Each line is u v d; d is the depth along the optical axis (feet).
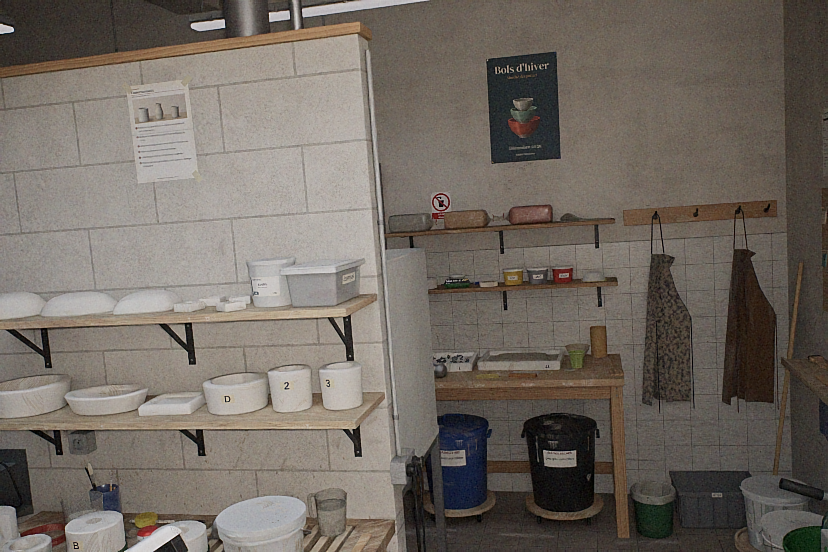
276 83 7.380
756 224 13.734
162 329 7.989
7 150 8.143
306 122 7.360
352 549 6.991
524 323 14.884
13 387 8.015
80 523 6.708
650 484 13.405
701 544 12.571
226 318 6.714
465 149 14.742
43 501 8.592
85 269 8.108
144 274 7.957
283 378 6.916
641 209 14.070
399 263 8.535
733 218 13.735
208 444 8.033
